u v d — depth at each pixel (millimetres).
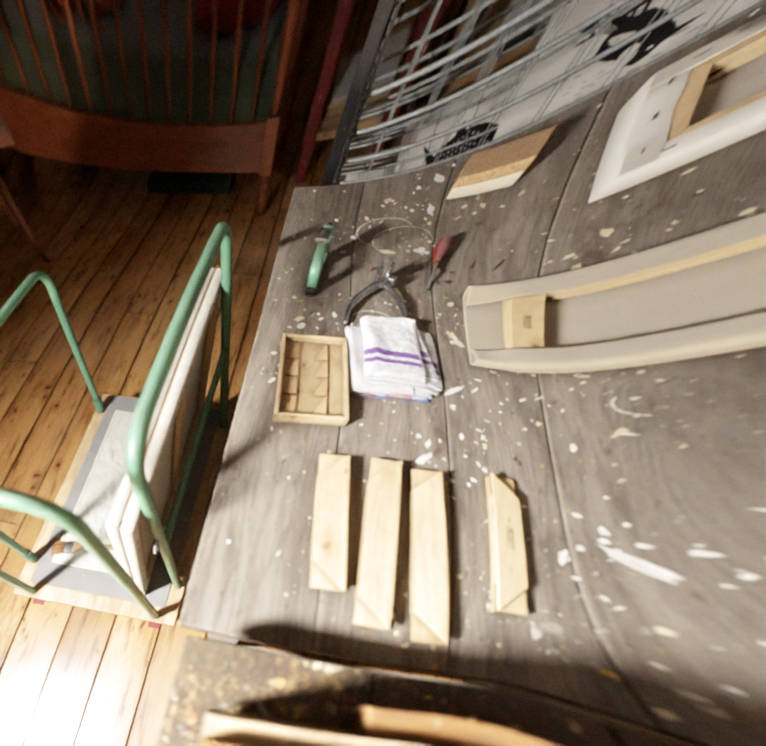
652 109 941
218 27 2177
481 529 608
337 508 620
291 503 649
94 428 1535
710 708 504
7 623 1393
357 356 759
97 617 1383
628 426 673
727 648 529
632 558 574
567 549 584
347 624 560
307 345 795
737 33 962
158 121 2275
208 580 600
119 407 1568
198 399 1423
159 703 1250
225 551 619
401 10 2984
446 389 735
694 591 555
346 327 797
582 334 771
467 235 940
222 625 570
